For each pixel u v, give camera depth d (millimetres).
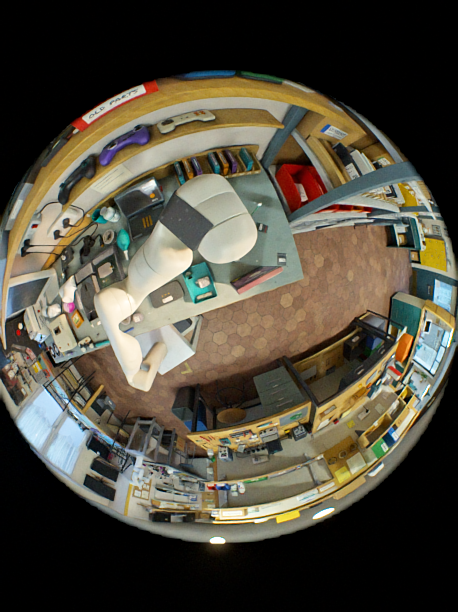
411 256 1302
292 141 280
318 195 454
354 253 1400
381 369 817
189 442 2288
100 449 1071
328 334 1685
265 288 564
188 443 2305
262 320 1570
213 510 317
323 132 132
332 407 836
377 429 499
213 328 1566
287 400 1087
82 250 442
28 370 576
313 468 591
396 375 647
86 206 338
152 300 545
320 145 180
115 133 101
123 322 546
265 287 563
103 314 258
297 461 772
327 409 852
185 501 1042
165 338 803
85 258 480
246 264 537
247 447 1114
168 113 110
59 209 220
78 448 682
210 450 1061
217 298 565
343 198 236
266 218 491
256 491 562
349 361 1418
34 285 293
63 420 812
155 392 1800
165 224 131
